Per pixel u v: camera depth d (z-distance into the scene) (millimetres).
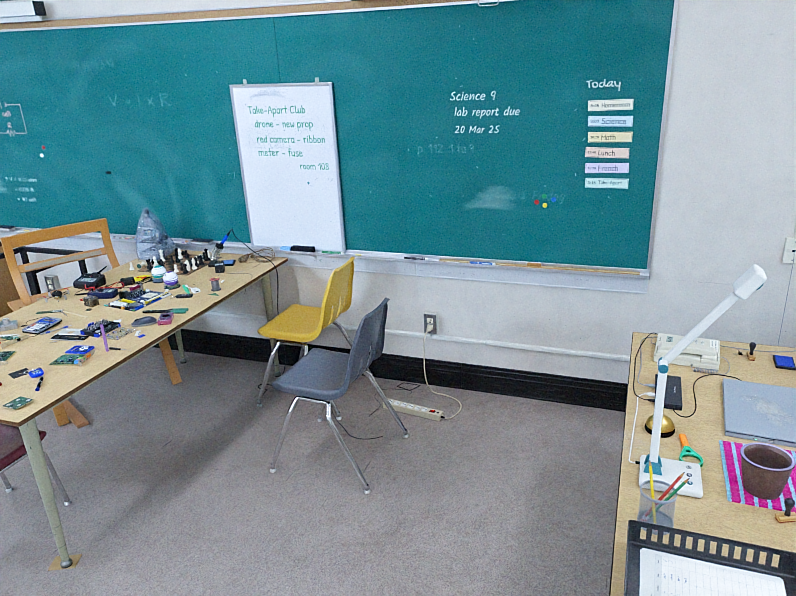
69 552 2681
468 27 3047
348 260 3477
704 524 1602
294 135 3535
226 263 3704
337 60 3321
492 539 2624
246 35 3445
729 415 1999
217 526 2774
